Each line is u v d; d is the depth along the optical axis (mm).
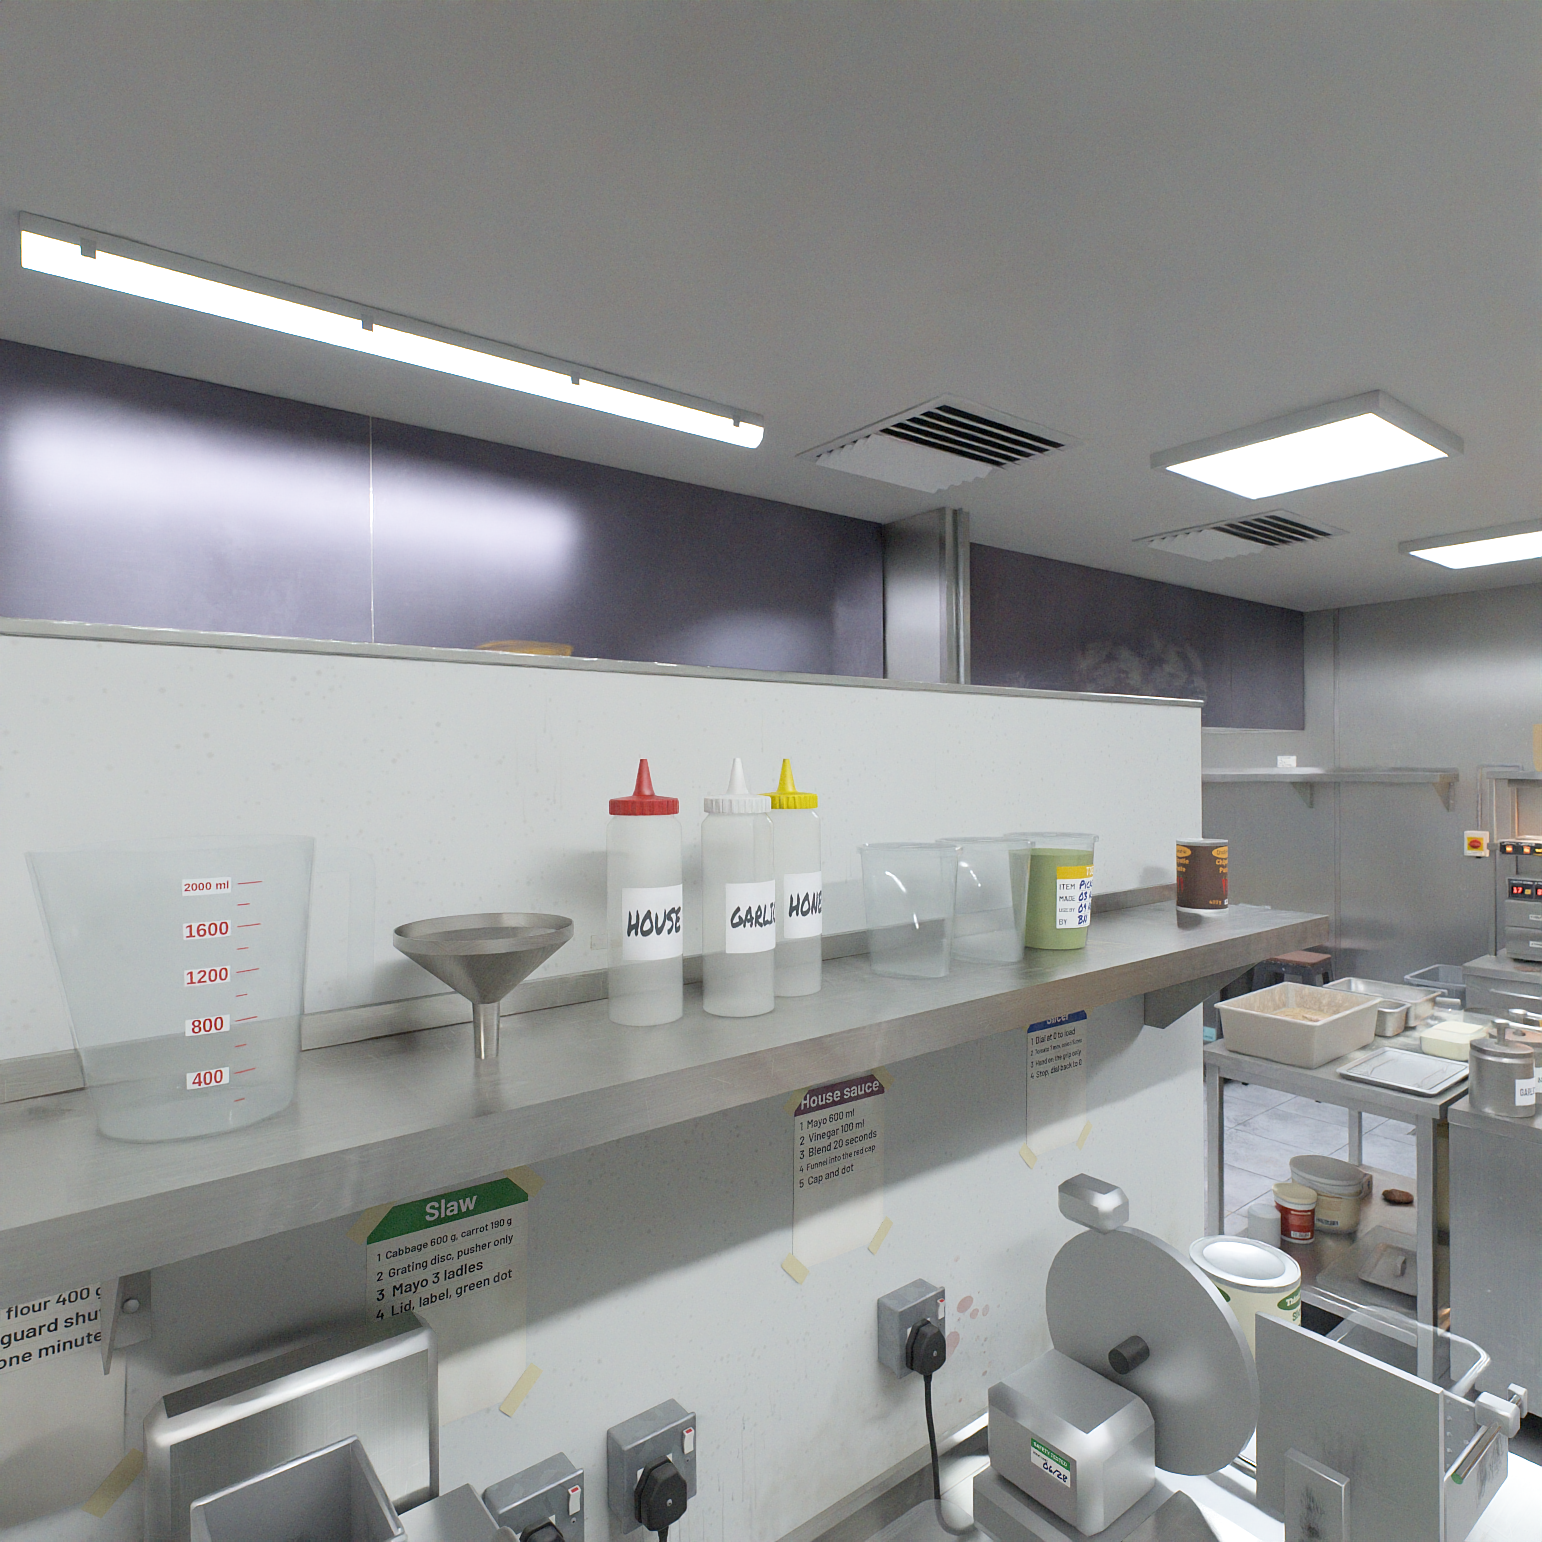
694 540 3026
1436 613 5171
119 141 1364
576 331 1969
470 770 888
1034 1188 1407
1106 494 3190
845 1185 1174
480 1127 636
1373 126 1354
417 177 1452
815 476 2966
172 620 2160
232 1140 599
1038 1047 1411
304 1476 627
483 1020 763
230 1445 681
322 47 1190
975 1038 945
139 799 729
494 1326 900
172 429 2160
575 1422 952
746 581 3152
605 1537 973
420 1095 679
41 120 1319
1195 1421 1118
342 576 2382
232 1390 697
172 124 1329
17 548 1991
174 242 1625
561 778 944
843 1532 1142
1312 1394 1033
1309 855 5693
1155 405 2401
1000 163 1430
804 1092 1134
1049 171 1451
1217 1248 1520
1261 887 5916
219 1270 762
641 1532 998
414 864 856
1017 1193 1382
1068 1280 1253
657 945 855
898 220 1578
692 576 3021
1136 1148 1573
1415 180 1481
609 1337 976
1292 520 3521
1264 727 5380
